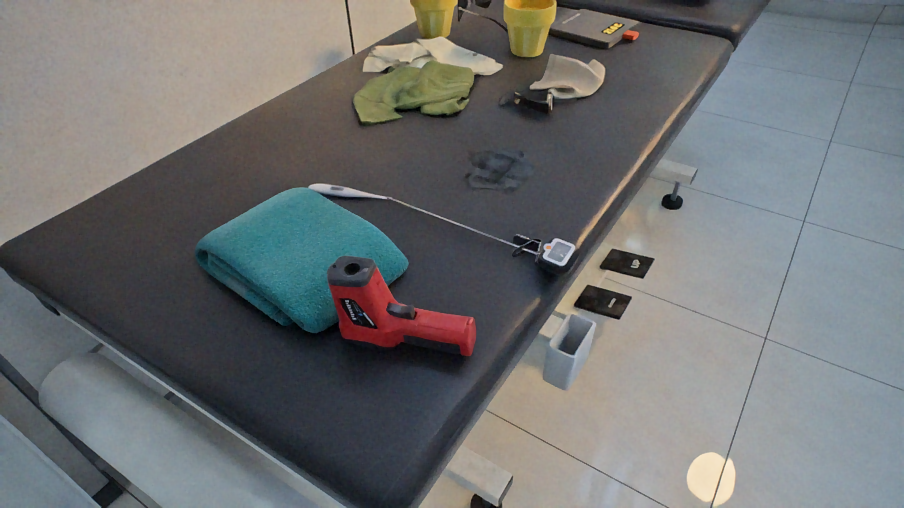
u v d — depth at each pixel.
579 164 0.870
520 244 0.734
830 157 2.161
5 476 0.705
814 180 2.054
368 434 0.538
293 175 0.862
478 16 1.334
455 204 0.802
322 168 0.876
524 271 0.698
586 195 0.812
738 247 1.798
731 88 2.590
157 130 1.006
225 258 0.658
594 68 1.088
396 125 0.971
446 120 0.983
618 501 1.212
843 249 1.782
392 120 0.984
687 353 1.496
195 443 0.713
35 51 0.814
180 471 0.684
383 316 0.578
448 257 0.719
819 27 3.076
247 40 1.095
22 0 0.787
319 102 1.035
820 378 1.432
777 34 3.029
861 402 1.380
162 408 0.760
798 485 1.232
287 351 0.612
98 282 0.699
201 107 1.064
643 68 1.110
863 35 2.970
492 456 1.291
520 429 1.339
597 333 1.550
